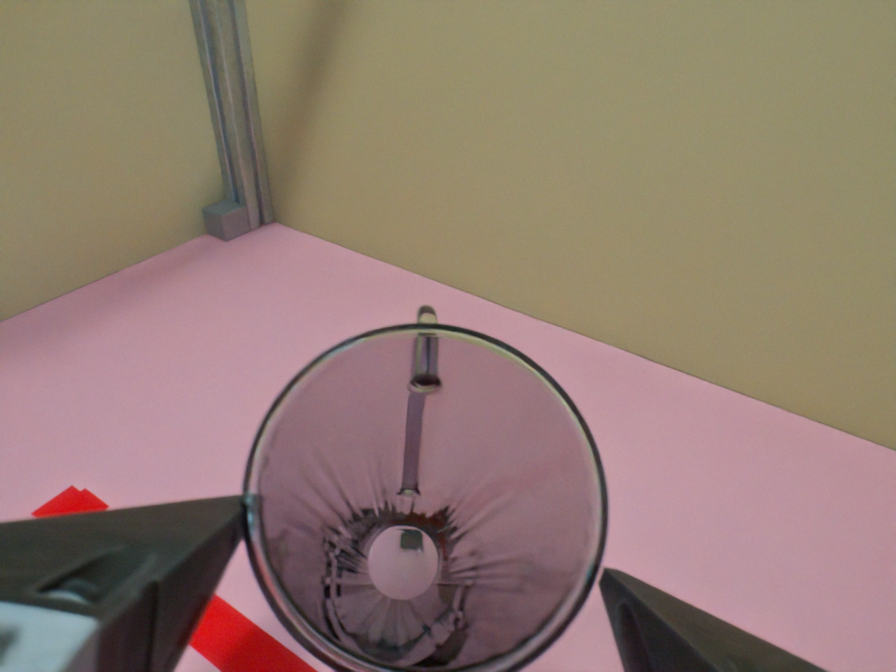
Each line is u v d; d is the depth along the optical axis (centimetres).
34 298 50.8
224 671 27.6
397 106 52.1
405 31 47.8
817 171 37.7
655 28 38.2
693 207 43.0
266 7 53.9
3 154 44.5
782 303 43.3
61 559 7.1
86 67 47.6
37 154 46.7
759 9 34.8
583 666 29.2
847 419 45.4
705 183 41.7
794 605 33.0
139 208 56.9
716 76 37.8
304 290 57.4
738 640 9.7
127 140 53.2
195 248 62.8
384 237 61.7
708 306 46.5
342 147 58.1
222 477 37.2
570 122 44.5
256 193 66.8
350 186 60.4
